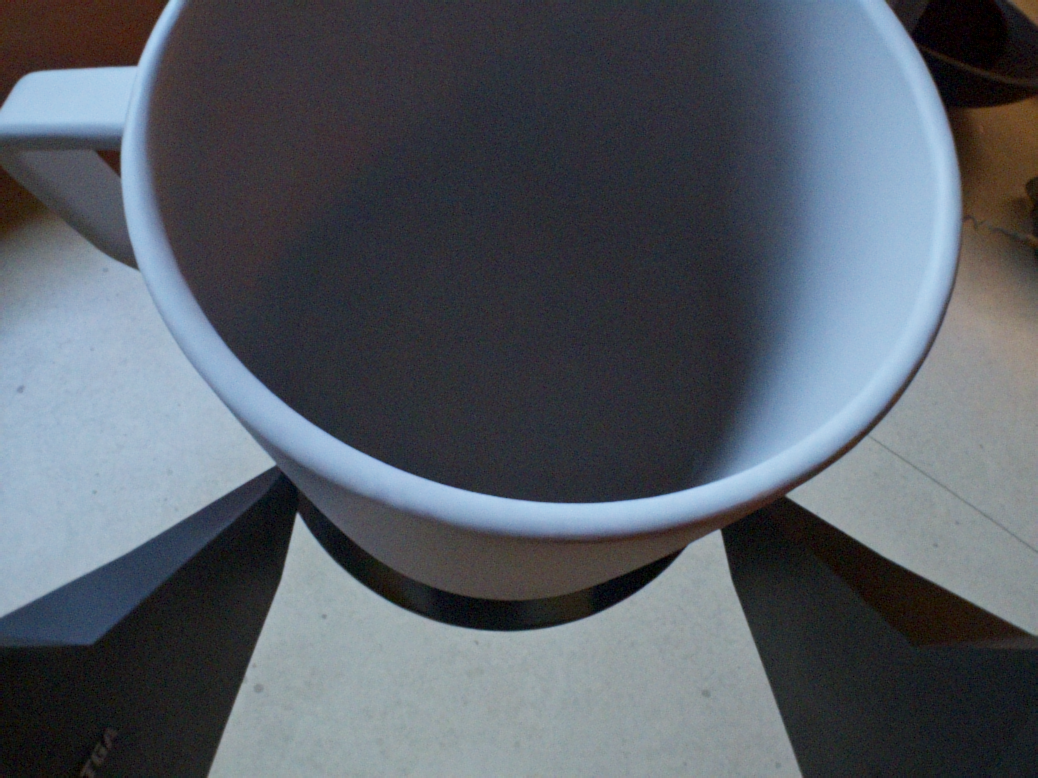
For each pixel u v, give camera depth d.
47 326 0.317
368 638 0.261
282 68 0.079
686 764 0.250
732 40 0.085
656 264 0.143
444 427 0.134
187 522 0.098
